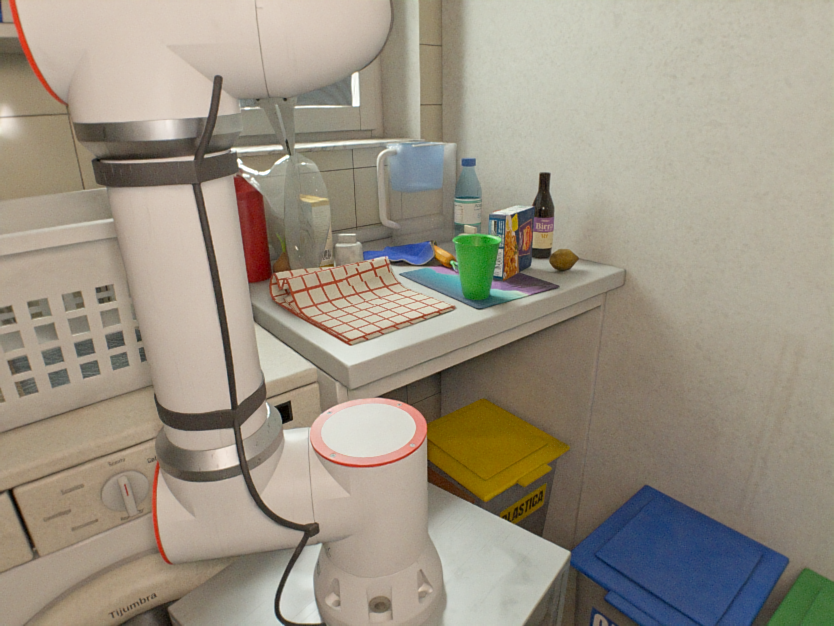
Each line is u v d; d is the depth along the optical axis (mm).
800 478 922
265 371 712
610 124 1056
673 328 1056
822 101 767
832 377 846
